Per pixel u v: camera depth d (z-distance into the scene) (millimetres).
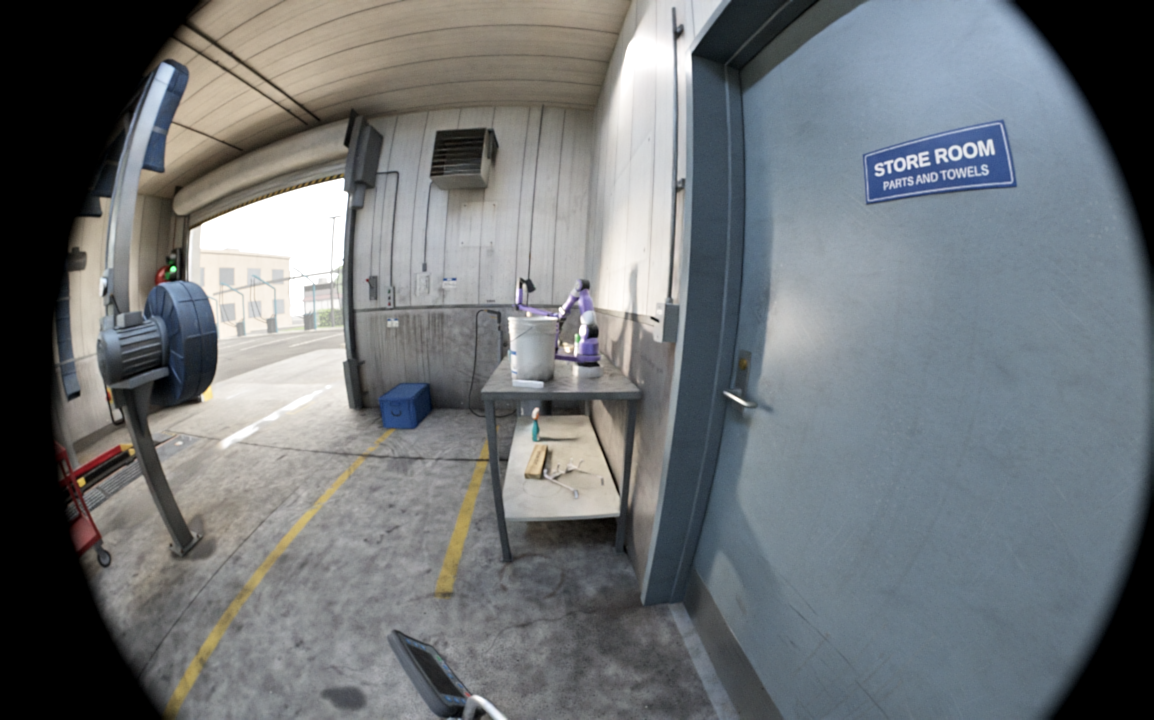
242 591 653
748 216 796
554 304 3380
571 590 1260
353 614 862
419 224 2834
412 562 1258
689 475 1023
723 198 802
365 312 2941
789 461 673
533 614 1105
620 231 1680
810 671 456
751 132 705
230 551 802
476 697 405
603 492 1619
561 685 797
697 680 815
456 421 3092
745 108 701
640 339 1342
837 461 528
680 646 974
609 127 1977
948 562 252
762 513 756
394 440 2509
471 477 2117
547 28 1494
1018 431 181
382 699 567
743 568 806
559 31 1541
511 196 2968
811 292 598
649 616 1130
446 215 2876
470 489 1971
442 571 1251
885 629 323
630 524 1475
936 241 292
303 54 897
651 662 907
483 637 951
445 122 2544
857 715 285
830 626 451
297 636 633
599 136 2438
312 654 598
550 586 1272
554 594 1228
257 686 332
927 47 148
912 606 289
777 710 498
